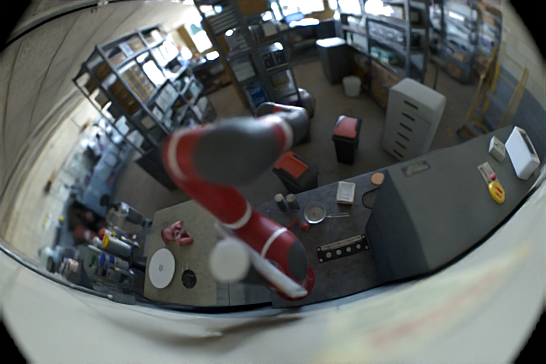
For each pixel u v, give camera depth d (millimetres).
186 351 116
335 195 955
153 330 183
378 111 2359
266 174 2394
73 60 852
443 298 98
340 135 1724
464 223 266
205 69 4752
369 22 1522
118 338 96
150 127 1881
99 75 1111
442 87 2179
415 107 1214
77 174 3119
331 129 2457
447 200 315
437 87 2222
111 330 112
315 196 994
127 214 1269
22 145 685
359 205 877
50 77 603
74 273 691
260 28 1275
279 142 302
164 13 2065
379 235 605
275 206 1044
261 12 1106
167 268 758
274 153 290
